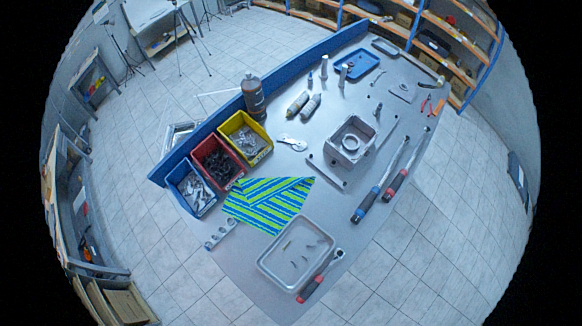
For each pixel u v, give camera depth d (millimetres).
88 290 577
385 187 628
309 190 635
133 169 1701
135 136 1886
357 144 664
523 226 1063
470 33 1279
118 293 923
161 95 2137
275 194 629
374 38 968
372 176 647
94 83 1968
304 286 510
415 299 1116
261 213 608
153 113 2012
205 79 2183
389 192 588
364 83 835
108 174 1686
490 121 1776
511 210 1260
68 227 1100
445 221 1372
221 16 3024
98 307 533
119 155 1788
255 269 536
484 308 782
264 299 495
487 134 1748
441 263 1216
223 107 668
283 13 2891
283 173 664
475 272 1087
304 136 722
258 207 616
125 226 1437
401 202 1484
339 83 810
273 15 2866
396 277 1227
